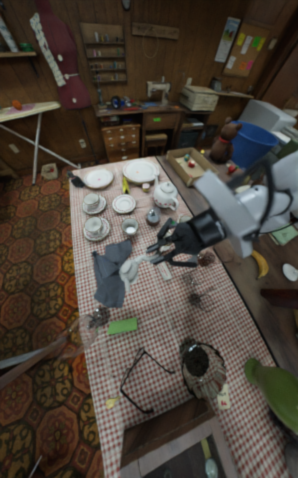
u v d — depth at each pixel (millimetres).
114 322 400
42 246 1261
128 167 742
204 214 211
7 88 981
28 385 753
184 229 240
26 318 953
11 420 660
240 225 110
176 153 838
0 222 1373
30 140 1440
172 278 482
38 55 887
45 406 708
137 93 1397
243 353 372
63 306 1018
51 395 740
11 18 724
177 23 952
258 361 356
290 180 165
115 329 363
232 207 115
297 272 473
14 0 688
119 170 778
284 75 1444
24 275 1114
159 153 2183
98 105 1294
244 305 446
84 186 698
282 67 1351
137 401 311
